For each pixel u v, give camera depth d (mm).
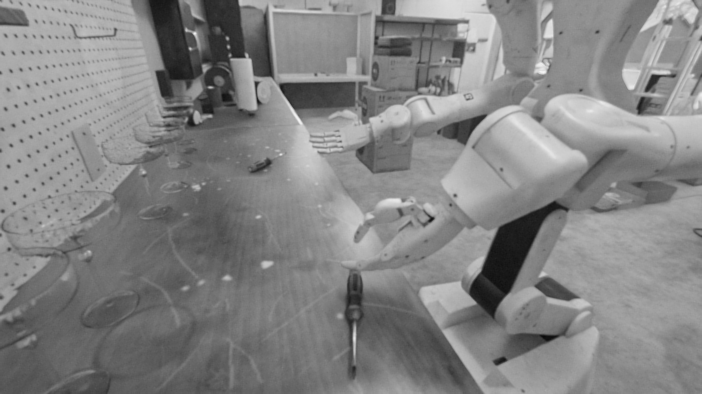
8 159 454
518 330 895
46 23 578
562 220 778
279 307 435
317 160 992
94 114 712
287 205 711
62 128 589
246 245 567
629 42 593
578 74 625
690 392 1229
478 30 8397
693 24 4237
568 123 298
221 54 2824
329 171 907
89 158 660
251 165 884
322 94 6574
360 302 431
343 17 5687
